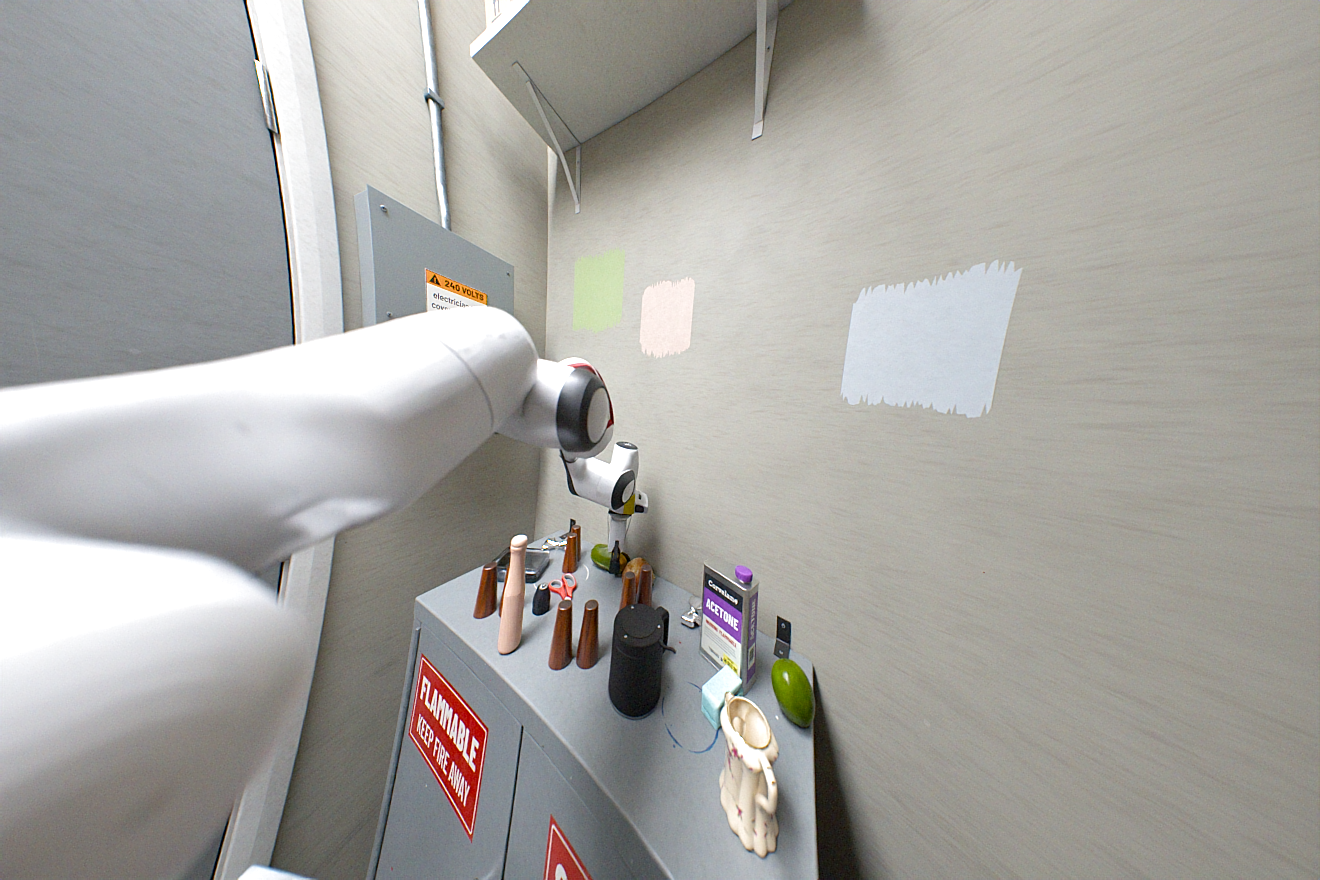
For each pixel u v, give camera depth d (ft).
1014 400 1.864
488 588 2.423
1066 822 1.872
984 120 1.959
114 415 0.581
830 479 2.272
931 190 2.039
